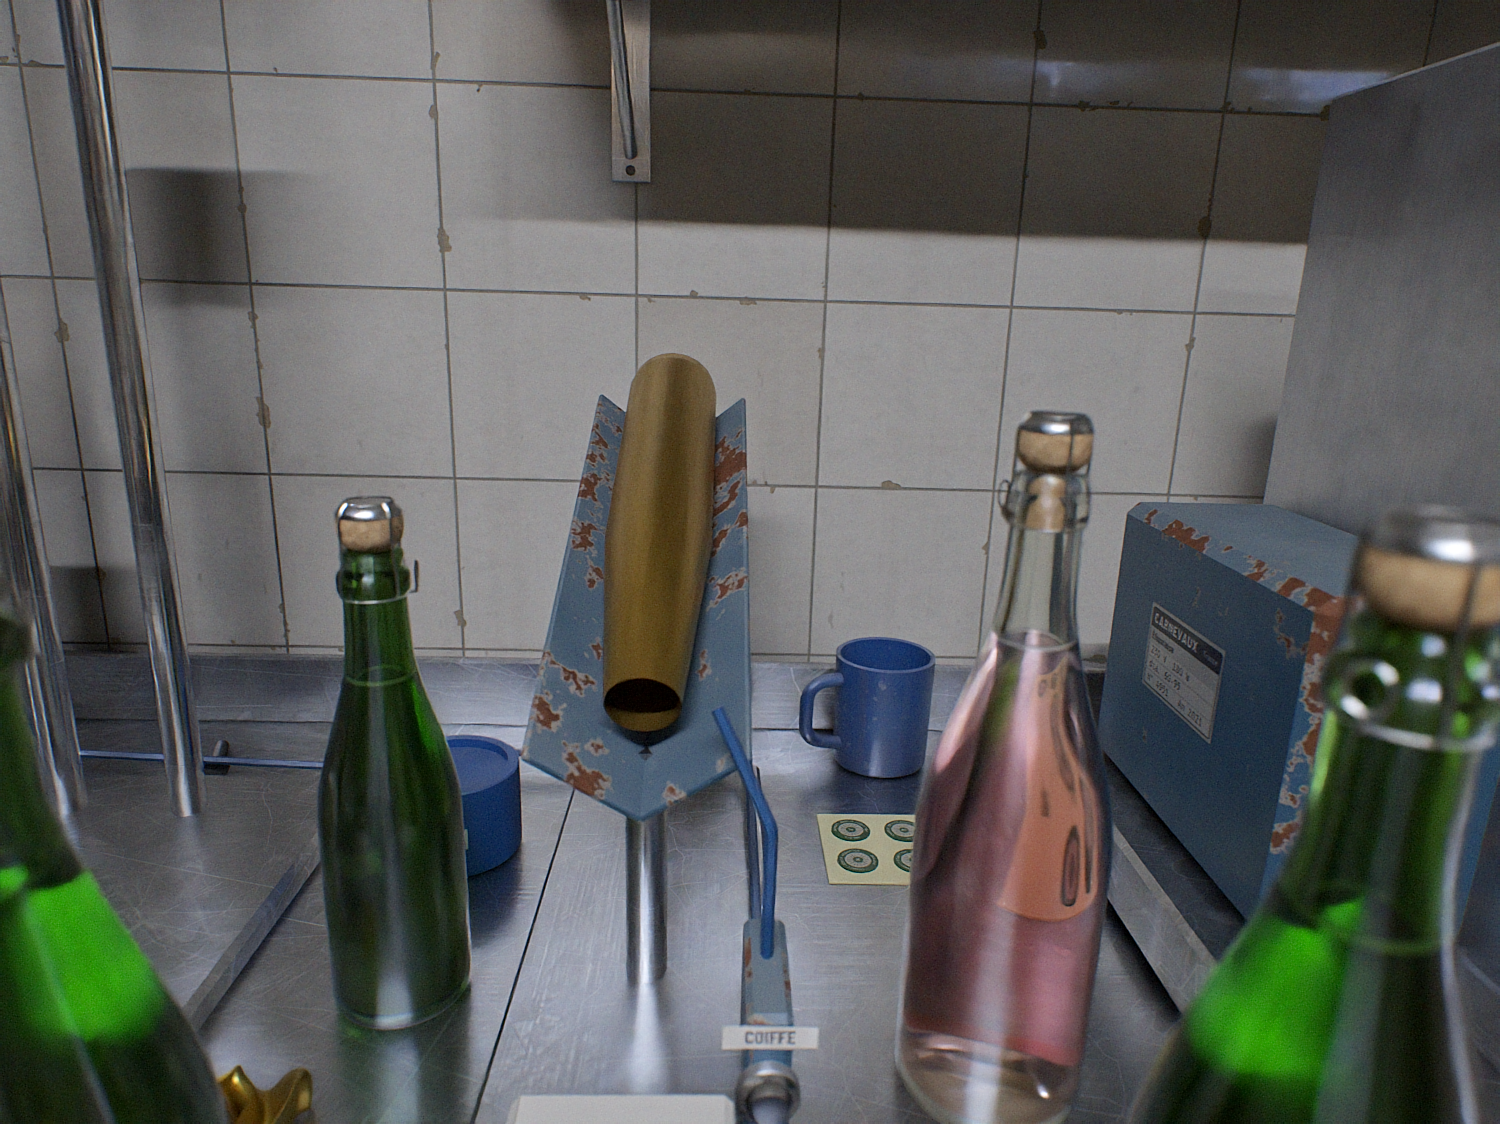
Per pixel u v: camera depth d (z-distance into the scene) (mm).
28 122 728
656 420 594
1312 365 625
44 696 616
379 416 793
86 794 650
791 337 787
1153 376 805
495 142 742
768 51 731
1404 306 541
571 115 738
